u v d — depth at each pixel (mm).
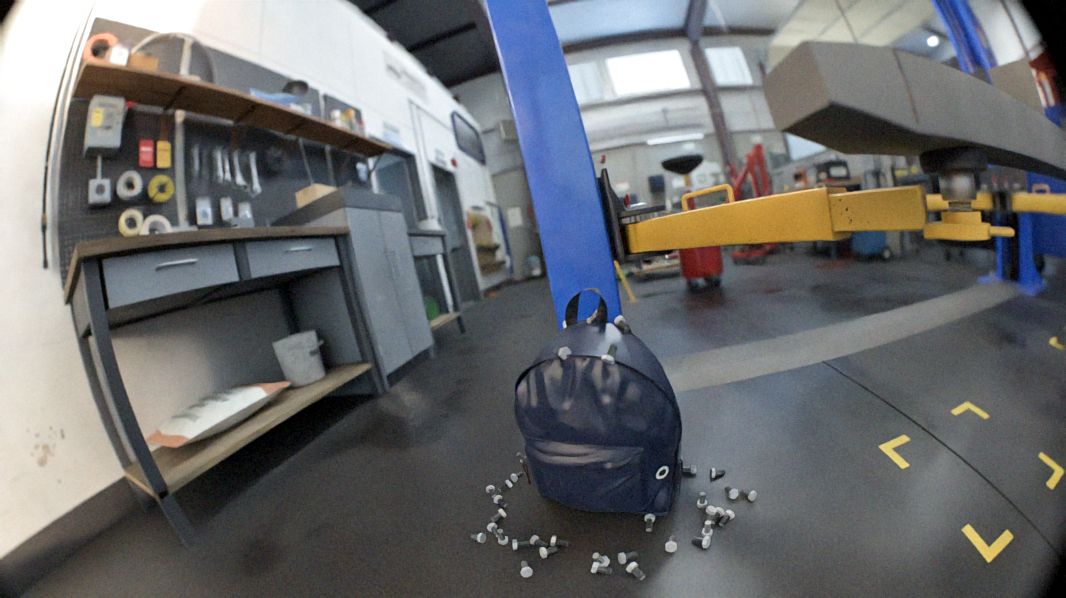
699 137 6052
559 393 572
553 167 1024
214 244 882
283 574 527
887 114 163
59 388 471
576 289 1100
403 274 2051
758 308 1724
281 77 1701
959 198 178
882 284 1454
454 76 6753
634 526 573
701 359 1195
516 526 651
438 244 2691
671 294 2674
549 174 1032
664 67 5874
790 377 914
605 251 1053
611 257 1056
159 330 994
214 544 593
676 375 1131
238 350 1432
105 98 516
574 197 1034
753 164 3819
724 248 4639
